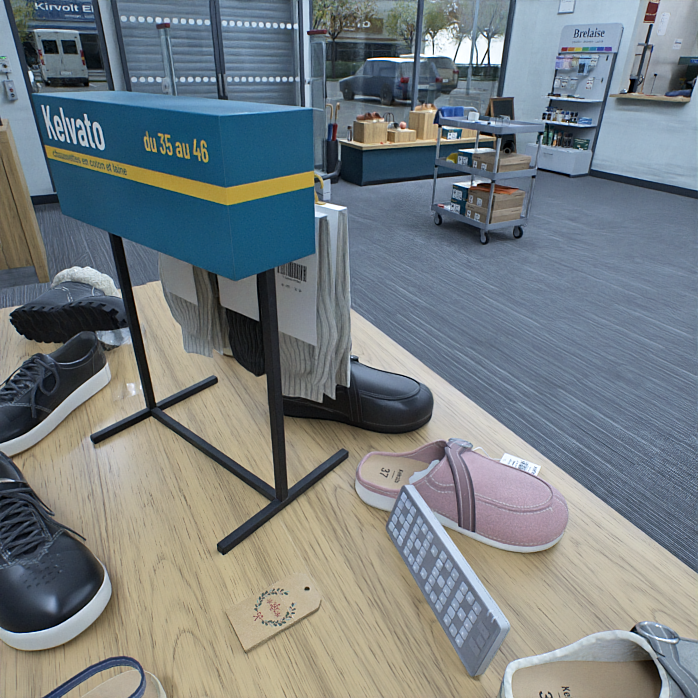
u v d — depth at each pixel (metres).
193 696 0.460
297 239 0.497
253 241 0.455
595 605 0.543
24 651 0.493
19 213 3.130
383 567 0.580
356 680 0.474
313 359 0.645
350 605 0.539
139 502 0.659
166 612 0.529
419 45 6.349
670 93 5.790
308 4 5.519
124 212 0.536
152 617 0.524
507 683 0.437
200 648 0.498
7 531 0.529
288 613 0.524
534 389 2.347
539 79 7.152
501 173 3.901
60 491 0.674
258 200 0.444
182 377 0.918
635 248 4.165
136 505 0.655
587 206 5.366
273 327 0.529
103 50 4.848
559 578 0.571
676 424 2.134
